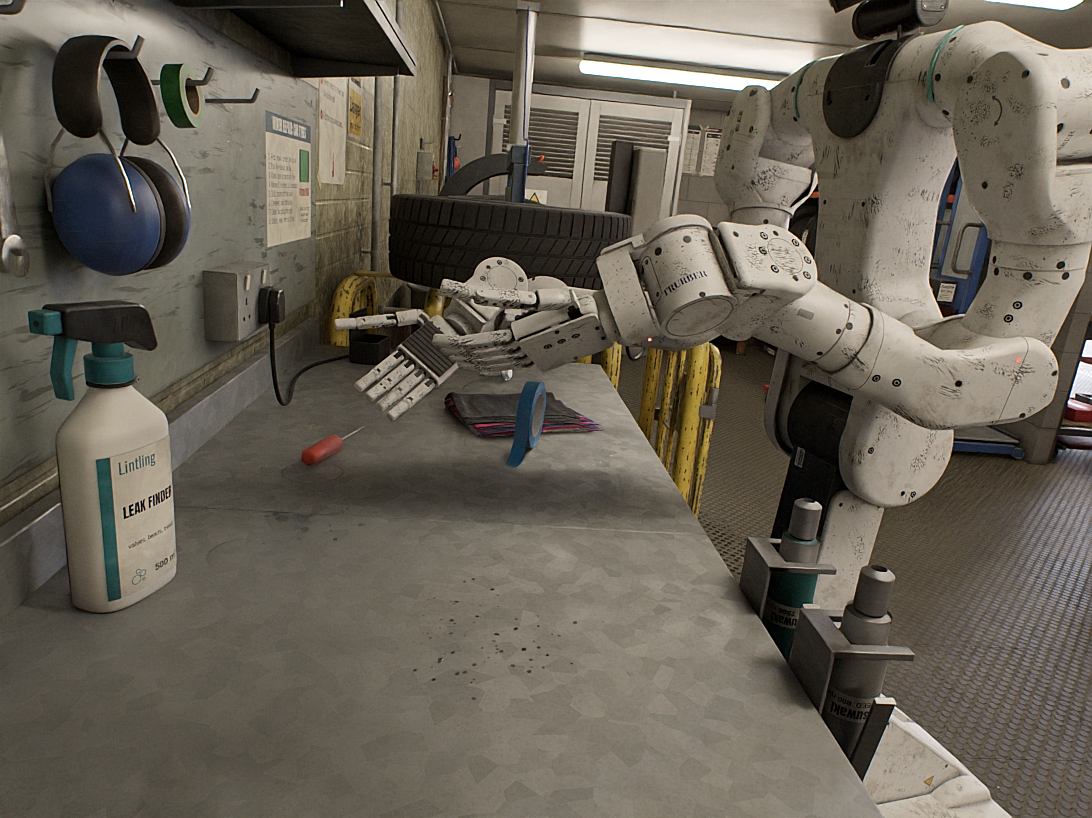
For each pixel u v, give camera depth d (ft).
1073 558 10.185
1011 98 2.271
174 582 2.130
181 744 1.537
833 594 3.513
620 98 19.097
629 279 2.312
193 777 1.457
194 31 2.853
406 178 10.639
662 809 1.484
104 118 2.242
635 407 15.792
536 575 2.357
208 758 1.507
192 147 2.907
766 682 1.921
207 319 3.148
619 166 7.413
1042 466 14.267
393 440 3.478
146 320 1.940
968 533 10.711
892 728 3.726
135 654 1.804
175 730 1.573
